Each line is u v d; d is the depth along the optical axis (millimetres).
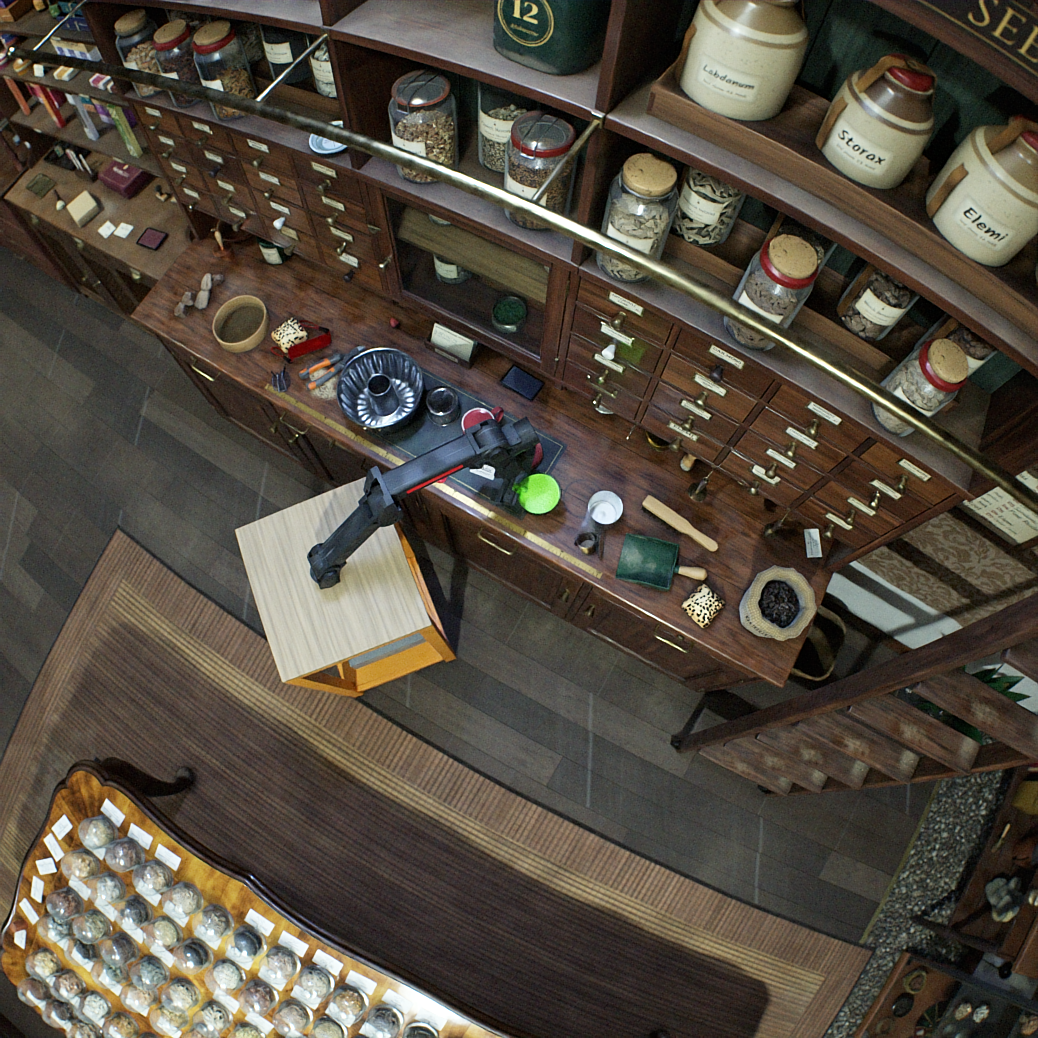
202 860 1543
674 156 842
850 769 1760
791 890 2355
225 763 2314
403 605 1667
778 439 1356
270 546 1676
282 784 2318
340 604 1654
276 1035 1411
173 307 1837
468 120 1264
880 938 2315
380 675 2327
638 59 807
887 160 723
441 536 2304
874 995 2237
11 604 2373
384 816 2324
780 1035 2163
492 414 1723
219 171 1456
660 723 2508
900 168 737
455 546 2385
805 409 1220
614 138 929
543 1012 2151
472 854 2314
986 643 909
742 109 769
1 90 1623
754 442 1415
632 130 834
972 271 773
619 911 2292
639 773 2451
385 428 1707
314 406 1782
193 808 2248
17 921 1350
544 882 2305
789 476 1457
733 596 1734
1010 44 450
